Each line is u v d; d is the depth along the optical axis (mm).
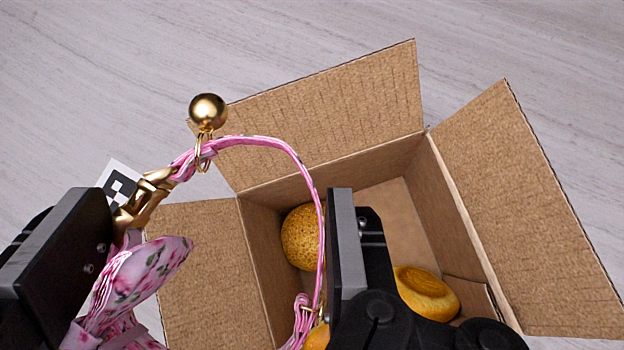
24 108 553
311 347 310
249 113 256
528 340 403
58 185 522
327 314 97
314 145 285
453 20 480
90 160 521
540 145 220
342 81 250
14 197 529
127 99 530
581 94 440
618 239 407
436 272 423
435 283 390
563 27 457
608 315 206
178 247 105
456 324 348
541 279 235
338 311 84
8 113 556
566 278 222
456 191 282
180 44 533
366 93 260
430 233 416
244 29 522
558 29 458
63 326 95
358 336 69
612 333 206
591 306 213
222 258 282
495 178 249
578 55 449
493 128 242
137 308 473
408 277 392
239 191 308
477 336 69
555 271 226
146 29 546
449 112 459
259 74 507
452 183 284
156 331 464
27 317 85
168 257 101
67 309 96
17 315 82
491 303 275
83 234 103
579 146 430
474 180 265
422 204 405
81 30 563
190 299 253
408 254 430
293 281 409
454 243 333
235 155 279
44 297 88
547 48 456
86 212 105
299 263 404
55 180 524
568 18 458
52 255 91
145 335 119
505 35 466
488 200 258
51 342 90
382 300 74
